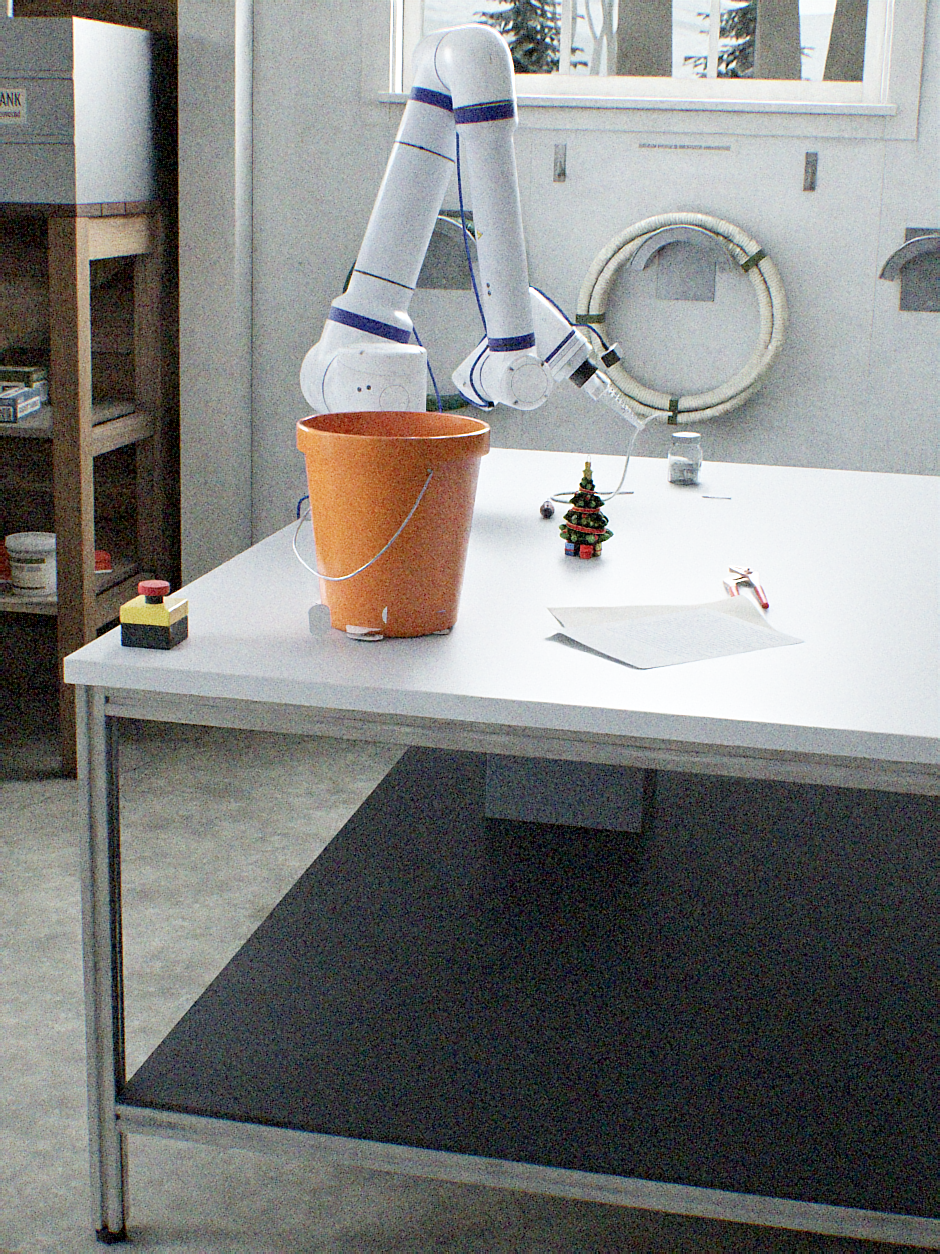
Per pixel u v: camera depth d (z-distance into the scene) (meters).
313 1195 2.692
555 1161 2.368
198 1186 2.706
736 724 2.170
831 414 4.471
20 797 4.297
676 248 4.454
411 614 2.476
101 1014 2.479
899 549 3.155
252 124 4.606
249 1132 2.460
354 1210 2.657
